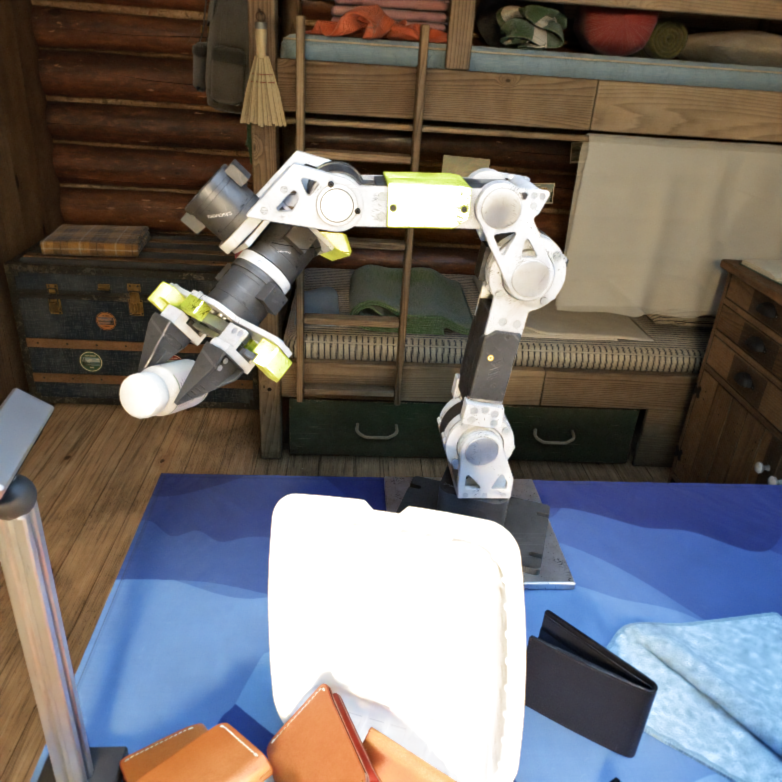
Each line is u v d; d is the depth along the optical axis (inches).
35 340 104.85
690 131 81.86
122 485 91.88
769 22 109.43
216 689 24.56
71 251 103.31
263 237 25.58
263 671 25.38
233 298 24.75
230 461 98.57
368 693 21.45
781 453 72.97
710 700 25.28
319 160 26.20
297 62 74.08
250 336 24.23
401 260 128.81
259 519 33.24
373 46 78.40
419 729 20.62
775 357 74.56
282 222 24.32
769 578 31.75
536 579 30.08
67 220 123.34
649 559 32.41
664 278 116.37
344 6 86.16
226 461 98.51
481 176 26.66
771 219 107.27
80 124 115.28
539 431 100.80
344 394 93.41
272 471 97.00
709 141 122.85
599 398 98.00
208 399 111.11
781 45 88.08
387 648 21.02
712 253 124.37
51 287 101.33
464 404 28.85
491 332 27.46
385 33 80.11
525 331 100.46
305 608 21.77
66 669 18.82
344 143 118.91
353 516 19.81
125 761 21.20
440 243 129.35
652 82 81.12
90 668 25.02
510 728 18.41
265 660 25.83
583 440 101.86
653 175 125.40
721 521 35.46
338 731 19.12
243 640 26.61
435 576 20.05
